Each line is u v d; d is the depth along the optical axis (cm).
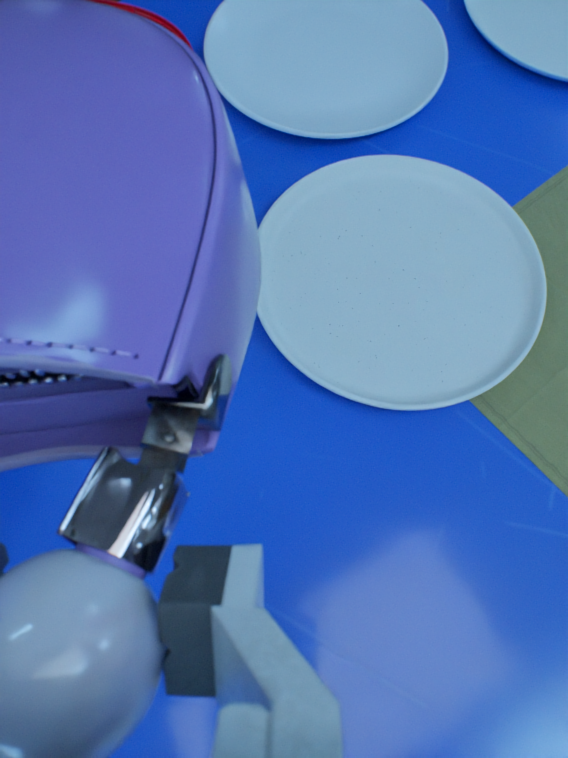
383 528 45.3
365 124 59.4
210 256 11.0
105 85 12.6
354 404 49.2
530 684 41.2
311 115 60.6
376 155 56.9
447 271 53.3
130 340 9.9
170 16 67.4
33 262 10.6
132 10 61.7
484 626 42.7
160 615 8.3
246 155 59.5
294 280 52.8
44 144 11.9
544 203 57.6
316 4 67.4
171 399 10.6
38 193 11.3
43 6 15.0
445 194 56.8
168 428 10.2
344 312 51.5
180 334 10.1
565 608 43.2
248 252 13.3
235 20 65.3
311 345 50.2
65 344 9.8
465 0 65.9
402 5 66.3
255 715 6.3
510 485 46.7
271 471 46.9
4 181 11.5
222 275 11.5
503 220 55.0
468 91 63.4
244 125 61.1
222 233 11.5
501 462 47.4
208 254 11.0
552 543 45.0
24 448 13.5
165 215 11.0
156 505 9.5
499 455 47.7
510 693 41.0
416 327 51.0
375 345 50.3
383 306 51.8
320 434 48.2
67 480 46.4
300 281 52.8
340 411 49.0
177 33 61.9
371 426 48.5
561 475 47.0
